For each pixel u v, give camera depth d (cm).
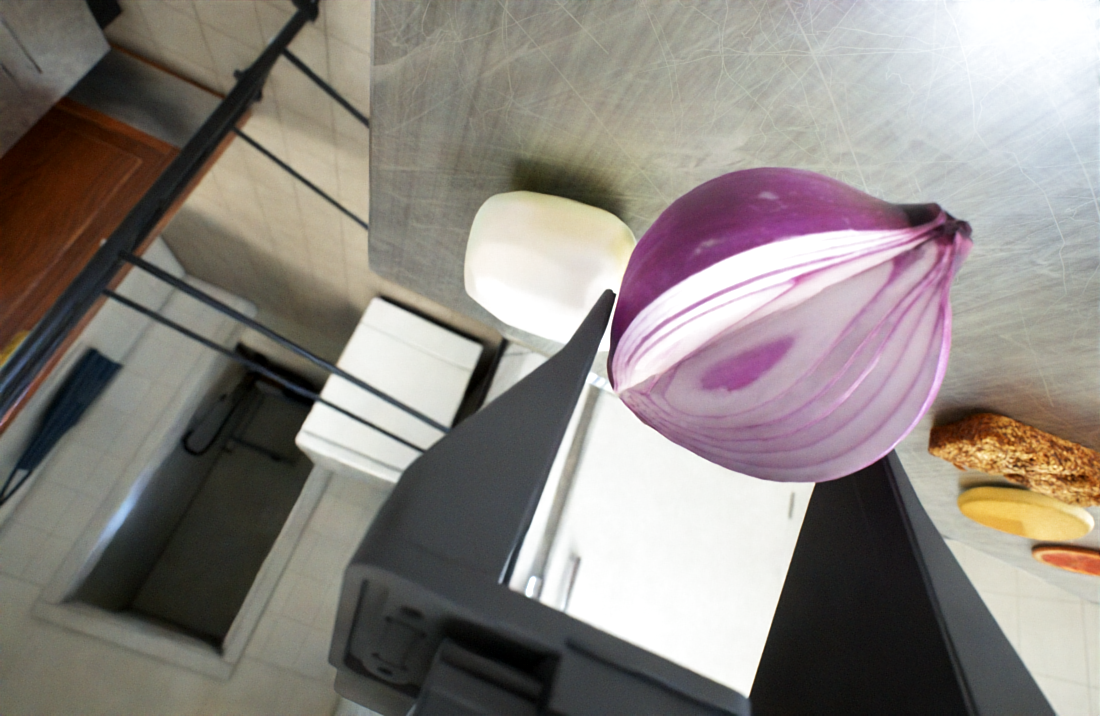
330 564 350.7
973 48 14.6
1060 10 13.3
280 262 300.4
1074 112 15.1
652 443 218.2
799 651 12.3
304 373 551.3
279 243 277.3
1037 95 15.1
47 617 301.3
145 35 168.7
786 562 226.6
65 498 321.5
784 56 16.5
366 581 7.9
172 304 372.5
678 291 10.5
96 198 158.6
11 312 143.7
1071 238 18.6
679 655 194.6
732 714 7.3
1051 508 34.4
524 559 196.2
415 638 8.3
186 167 107.8
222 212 267.6
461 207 29.6
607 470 209.0
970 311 23.3
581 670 7.1
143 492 477.7
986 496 36.6
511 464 8.9
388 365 276.8
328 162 196.1
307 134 185.4
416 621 7.8
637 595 197.0
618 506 205.7
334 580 348.5
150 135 168.7
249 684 319.7
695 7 16.1
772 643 13.2
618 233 22.6
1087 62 14.0
